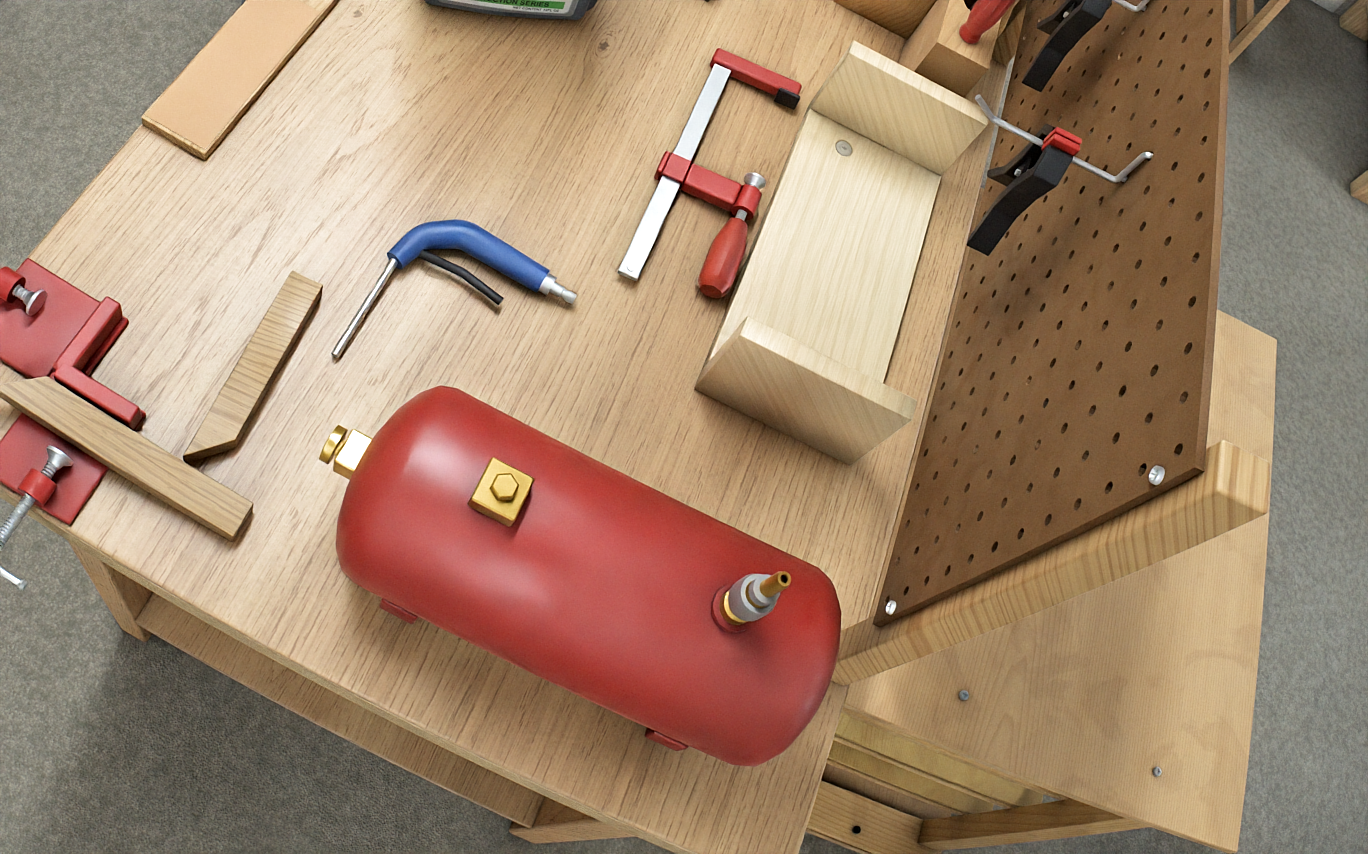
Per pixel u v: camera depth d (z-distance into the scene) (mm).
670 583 594
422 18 944
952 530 622
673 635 581
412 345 772
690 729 586
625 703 587
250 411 690
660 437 790
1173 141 611
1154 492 457
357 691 625
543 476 612
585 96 951
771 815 652
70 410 643
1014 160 688
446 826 1239
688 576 600
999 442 626
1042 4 1004
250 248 774
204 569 637
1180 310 512
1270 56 2732
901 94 953
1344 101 2726
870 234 937
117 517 637
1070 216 700
